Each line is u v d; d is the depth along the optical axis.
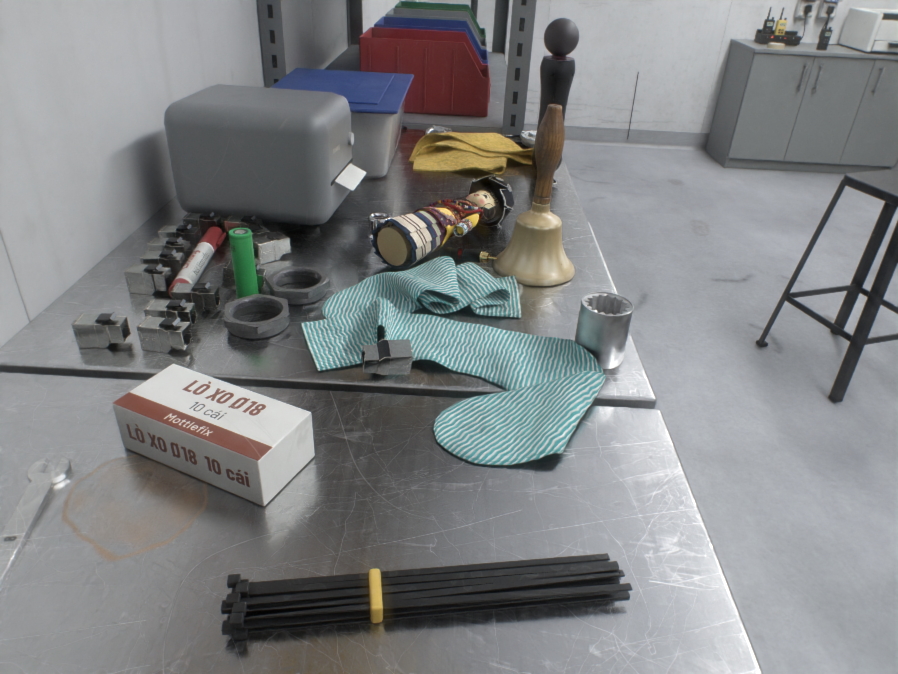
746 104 4.156
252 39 1.073
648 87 4.538
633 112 4.626
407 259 0.648
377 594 0.322
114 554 0.350
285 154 0.665
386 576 0.334
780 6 4.258
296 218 0.702
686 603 0.340
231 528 0.368
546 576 0.338
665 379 2.224
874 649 1.393
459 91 1.213
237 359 0.511
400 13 1.644
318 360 0.510
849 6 4.245
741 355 2.376
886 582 1.544
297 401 0.469
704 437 1.970
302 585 0.327
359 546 0.362
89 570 0.341
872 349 2.453
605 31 4.368
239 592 0.318
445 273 0.607
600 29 4.363
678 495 0.406
